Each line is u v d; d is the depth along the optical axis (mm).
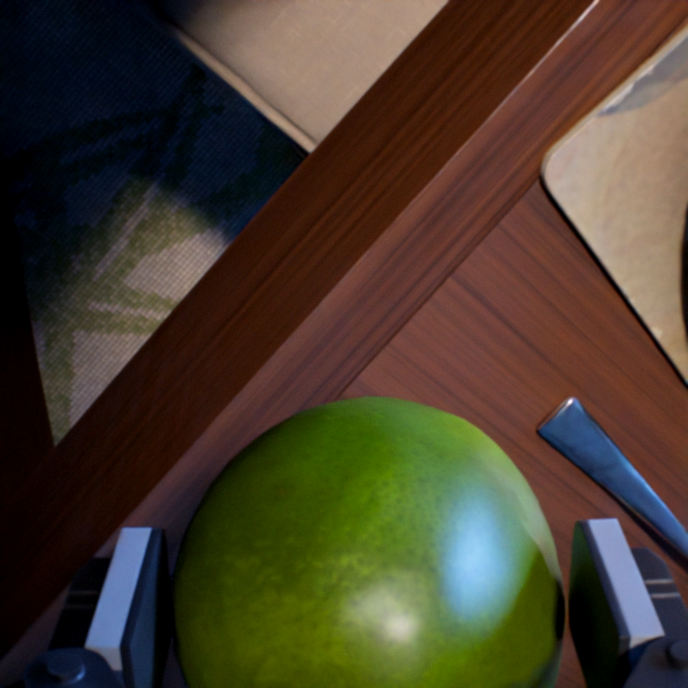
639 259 363
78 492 385
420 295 349
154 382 387
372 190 353
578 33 326
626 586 177
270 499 190
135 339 1175
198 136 1099
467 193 339
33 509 402
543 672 191
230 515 193
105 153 1078
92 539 361
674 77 336
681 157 350
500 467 203
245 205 1147
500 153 336
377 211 345
